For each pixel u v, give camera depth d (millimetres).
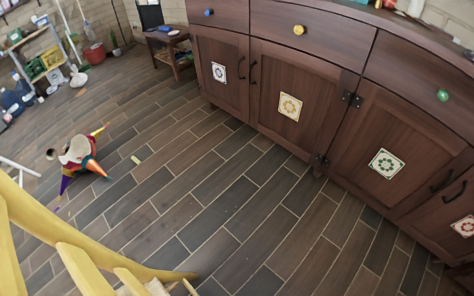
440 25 426
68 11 1762
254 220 891
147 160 1146
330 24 468
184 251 797
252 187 1009
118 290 335
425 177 486
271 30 631
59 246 133
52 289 583
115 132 1332
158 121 1383
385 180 639
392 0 476
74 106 1656
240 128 1298
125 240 817
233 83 1010
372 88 493
